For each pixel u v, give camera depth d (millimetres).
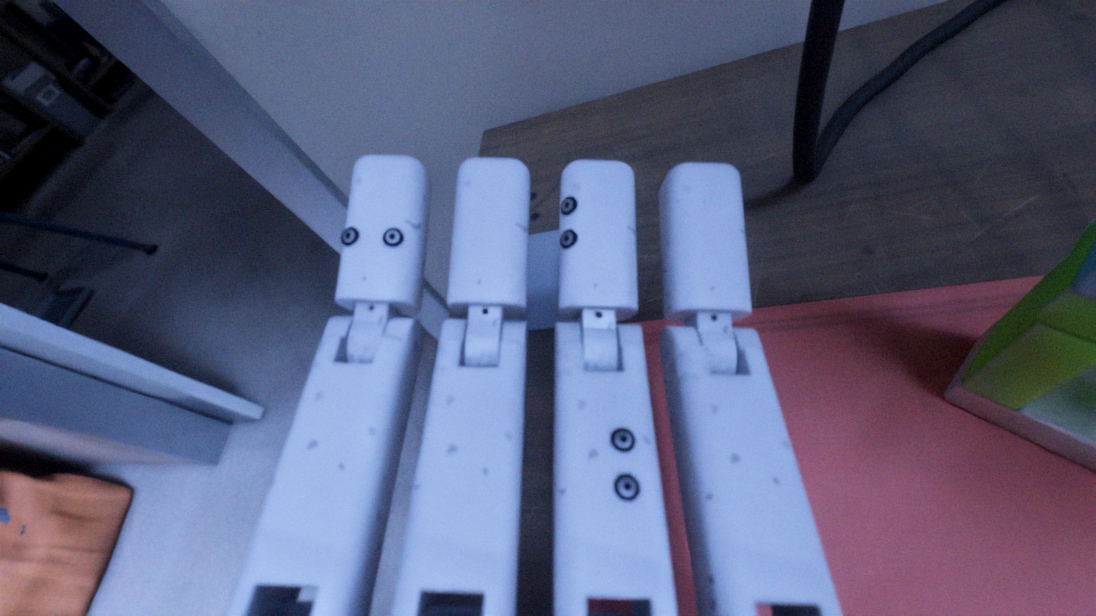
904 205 136
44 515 1065
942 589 91
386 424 66
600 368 74
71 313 1911
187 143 2561
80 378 950
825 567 55
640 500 59
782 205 151
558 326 76
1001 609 87
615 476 60
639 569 54
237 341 1447
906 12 177
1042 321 74
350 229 78
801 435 113
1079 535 88
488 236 78
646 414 66
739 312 76
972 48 157
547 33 198
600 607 109
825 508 104
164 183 2366
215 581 1016
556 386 70
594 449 62
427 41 205
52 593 1036
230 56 216
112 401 998
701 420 65
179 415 1124
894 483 102
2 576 968
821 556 56
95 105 3451
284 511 58
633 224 80
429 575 54
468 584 53
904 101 156
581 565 54
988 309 113
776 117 172
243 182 2043
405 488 974
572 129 211
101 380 1005
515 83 220
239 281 1627
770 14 187
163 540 1129
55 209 2759
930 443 103
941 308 117
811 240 141
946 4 172
